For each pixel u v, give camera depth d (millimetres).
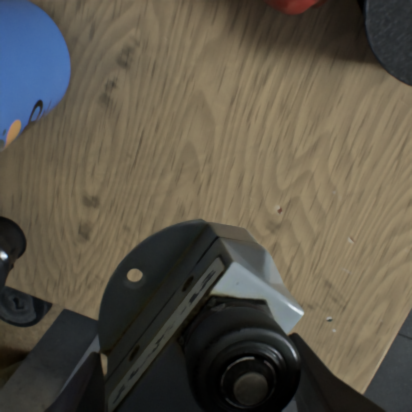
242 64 312
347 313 360
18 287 412
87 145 353
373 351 367
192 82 322
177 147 340
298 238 347
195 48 314
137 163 350
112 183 360
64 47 316
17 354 692
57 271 398
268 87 314
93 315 407
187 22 309
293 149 325
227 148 333
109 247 380
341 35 295
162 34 315
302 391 158
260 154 330
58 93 318
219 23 306
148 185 355
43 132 356
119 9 315
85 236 381
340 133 315
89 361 168
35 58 287
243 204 346
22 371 405
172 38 315
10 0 299
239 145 331
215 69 316
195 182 347
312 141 321
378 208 328
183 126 334
